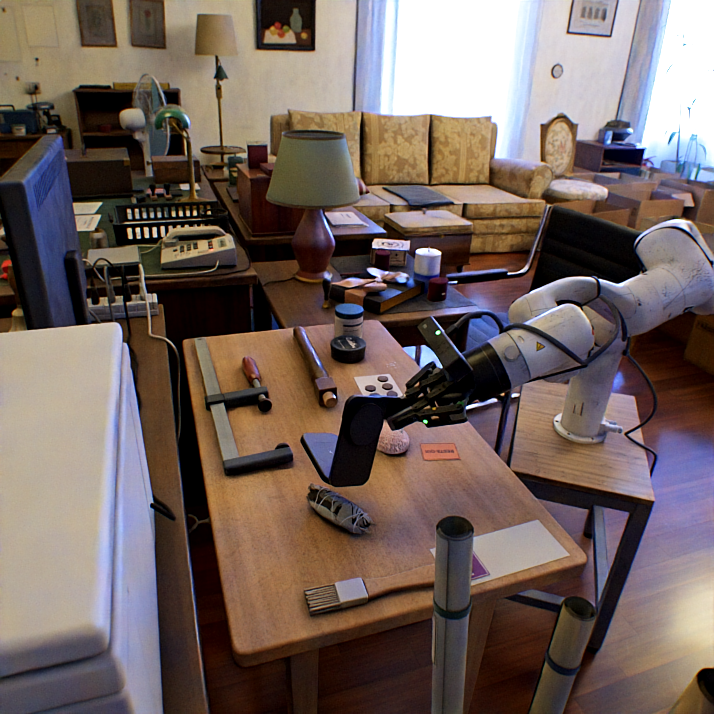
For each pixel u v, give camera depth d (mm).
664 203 4442
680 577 1636
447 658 541
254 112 4785
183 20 4328
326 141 1520
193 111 4634
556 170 4619
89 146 4481
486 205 4174
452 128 4527
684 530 1808
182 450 1744
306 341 1221
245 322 1624
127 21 4215
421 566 724
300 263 1718
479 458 927
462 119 4553
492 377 769
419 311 1565
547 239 2130
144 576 539
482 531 782
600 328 1147
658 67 5673
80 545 361
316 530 773
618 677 1356
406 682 1333
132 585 436
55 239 927
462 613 514
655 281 871
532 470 1260
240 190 2059
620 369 2779
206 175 3899
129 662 359
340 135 1627
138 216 2038
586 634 582
